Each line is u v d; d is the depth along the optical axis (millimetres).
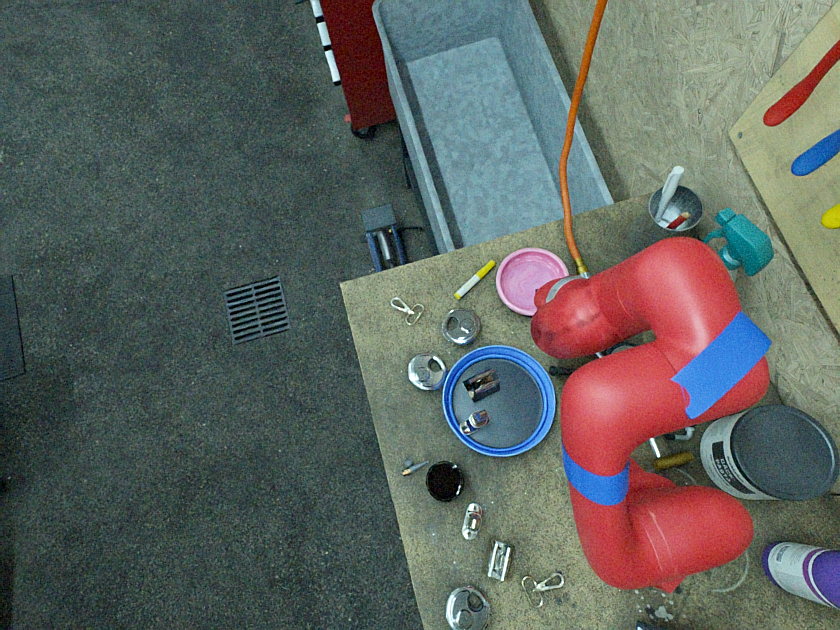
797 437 729
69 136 2187
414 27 1410
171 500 1742
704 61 812
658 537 540
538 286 917
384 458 861
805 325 756
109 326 1935
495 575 799
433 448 860
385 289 946
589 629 772
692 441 834
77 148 2168
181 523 1719
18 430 1849
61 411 1857
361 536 1665
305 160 2077
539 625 778
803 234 695
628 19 976
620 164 1145
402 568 1631
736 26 739
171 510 1733
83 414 1848
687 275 453
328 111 2134
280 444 1767
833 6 601
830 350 727
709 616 767
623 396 442
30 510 1768
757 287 829
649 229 862
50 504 1769
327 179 2046
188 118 2172
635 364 453
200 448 1783
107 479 1778
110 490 1766
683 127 900
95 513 1749
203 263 1981
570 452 492
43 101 2243
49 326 1953
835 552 675
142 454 1793
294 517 1697
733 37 748
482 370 887
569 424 476
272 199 2038
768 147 712
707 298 448
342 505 1696
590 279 604
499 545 810
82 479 1784
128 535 1721
